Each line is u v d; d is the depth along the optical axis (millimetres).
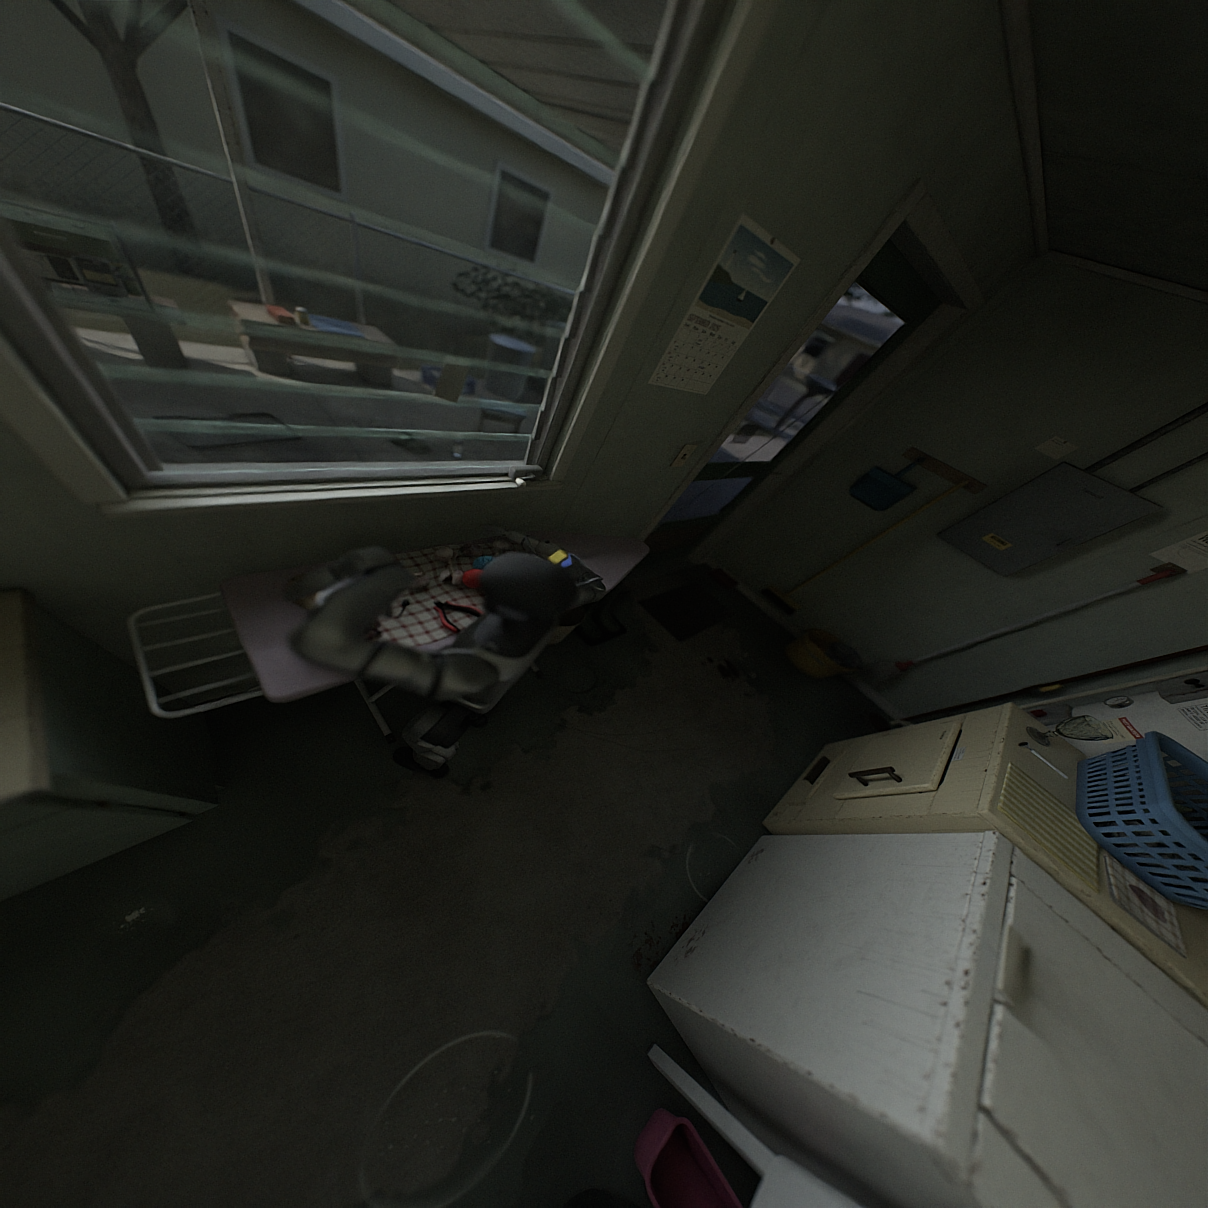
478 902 1142
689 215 677
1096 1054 645
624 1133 928
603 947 1161
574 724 1656
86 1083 760
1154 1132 593
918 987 704
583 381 893
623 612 2275
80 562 669
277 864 1063
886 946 812
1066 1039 647
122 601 775
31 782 493
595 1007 1064
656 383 1002
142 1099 767
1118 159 876
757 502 2412
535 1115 905
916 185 858
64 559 652
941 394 1749
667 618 2358
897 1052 629
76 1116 734
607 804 1462
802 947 926
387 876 1118
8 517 564
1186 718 1249
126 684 858
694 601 2577
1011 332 1545
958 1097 549
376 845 1159
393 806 1242
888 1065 620
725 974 976
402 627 837
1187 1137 602
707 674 2133
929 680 2180
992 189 1005
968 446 1744
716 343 985
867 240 940
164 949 902
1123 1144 570
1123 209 1030
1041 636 1786
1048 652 1788
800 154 682
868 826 1231
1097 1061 638
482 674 576
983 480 1747
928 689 2199
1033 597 1761
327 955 976
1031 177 1019
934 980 700
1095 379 1441
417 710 1483
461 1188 809
